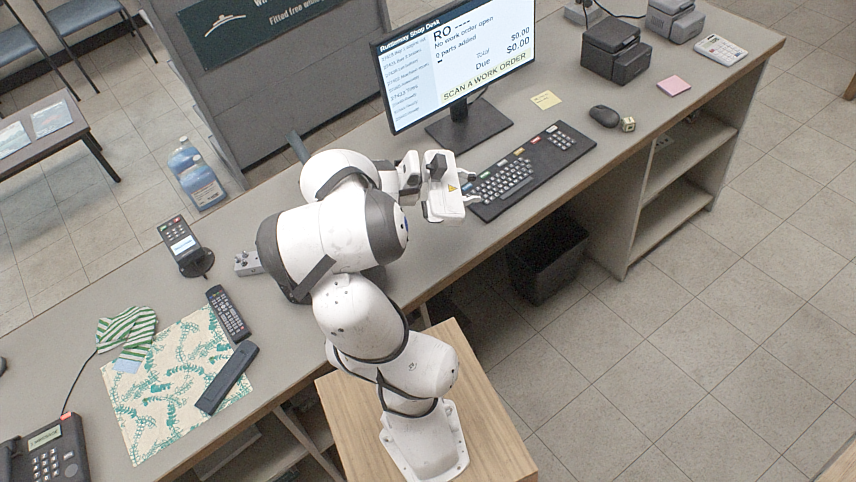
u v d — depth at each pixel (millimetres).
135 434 1438
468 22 1640
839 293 2375
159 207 3277
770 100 3093
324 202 827
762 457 2046
